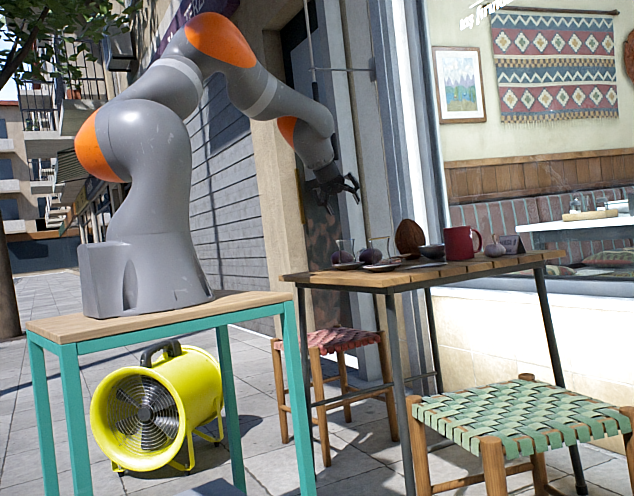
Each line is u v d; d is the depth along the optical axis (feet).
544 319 5.408
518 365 7.281
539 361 6.965
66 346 3.117
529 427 3.564
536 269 5.397
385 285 4.459
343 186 5.851
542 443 3.423
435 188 8.643
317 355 6.564
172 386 6.585
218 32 4.662
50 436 4.078
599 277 6.318
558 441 3.451
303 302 6.159
